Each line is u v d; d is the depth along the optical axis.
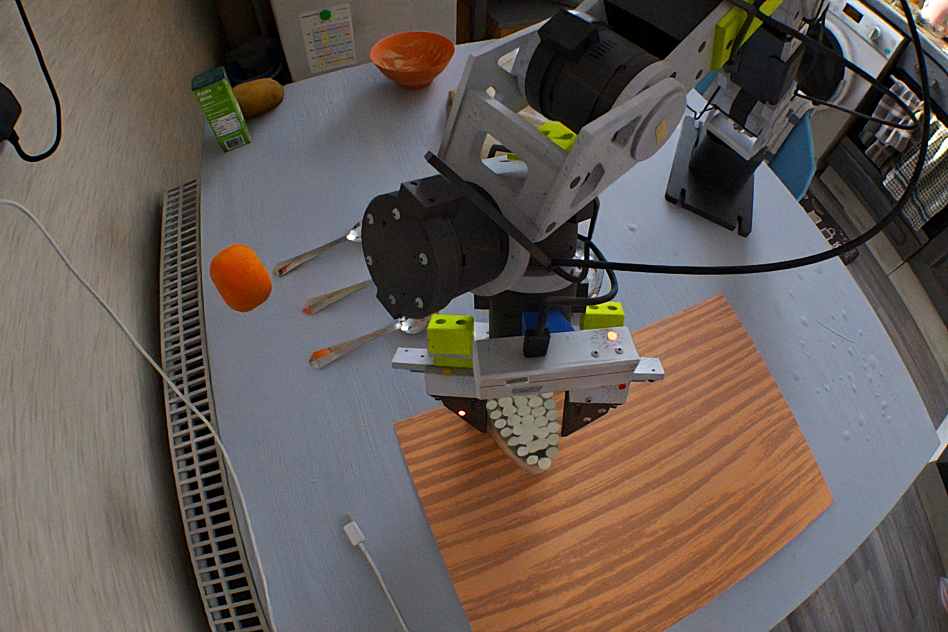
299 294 0.445
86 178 0.390
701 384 0.412
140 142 0.561
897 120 1.094
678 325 0.442
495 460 0.374
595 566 0.332
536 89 0.198
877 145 1.232
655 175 0.548
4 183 0.240
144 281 0.504
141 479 0.364
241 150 0.548
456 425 0.388
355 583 0.321
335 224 0.488
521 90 0.212
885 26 0.978
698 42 0.164
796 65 0.306
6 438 0.198
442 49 0.608
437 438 0.381
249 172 0.528
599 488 0.364
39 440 0.235
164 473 0.413
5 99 0.191
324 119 0.578
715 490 0.362
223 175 0.526
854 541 0.330
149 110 0.610
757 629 0.298
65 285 0.324
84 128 0.391
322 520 0.344
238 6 1.327
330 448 0.374
